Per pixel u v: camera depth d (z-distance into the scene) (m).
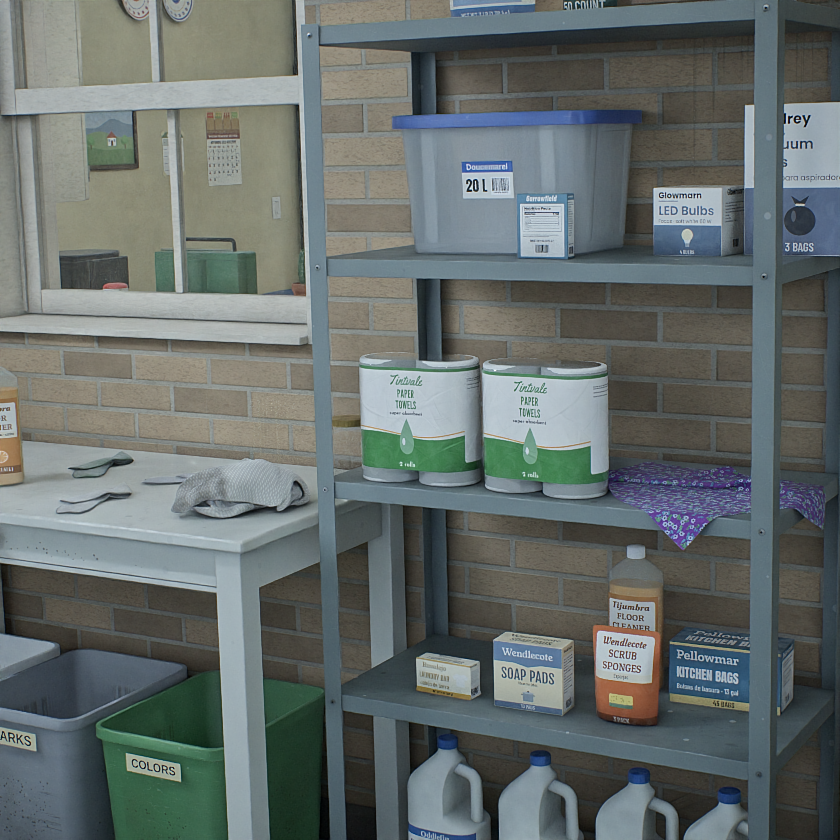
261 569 3.043
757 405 2.617
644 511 2.747
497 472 2.905
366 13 3.353
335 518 3.254
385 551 3.418
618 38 2.955
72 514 3.159
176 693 3.449
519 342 3.300
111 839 3.409
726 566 3.158
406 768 3.526
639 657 2.883
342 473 3.114
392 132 3.367
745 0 2.529
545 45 3.131
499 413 2.884
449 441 2.950
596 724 2.919
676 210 2.820
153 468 3.586
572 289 3.225
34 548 3.215
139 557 3.086
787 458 3.065
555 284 3.241
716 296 3.083
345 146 3.426
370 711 3.085
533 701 2.989
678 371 3.143
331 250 3.483
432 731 3.503
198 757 3.094
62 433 3.935
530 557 3.364
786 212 2.768
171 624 3.862
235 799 3.042
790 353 3.030
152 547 3.067
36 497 3.320
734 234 2.830
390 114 3.362
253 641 3.001
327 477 3.044
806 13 2.641
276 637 3.716
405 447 2.988
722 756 2.754
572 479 2.832
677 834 3.039
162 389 3.765
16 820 3.390
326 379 3.011
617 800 3.044
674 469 3.067
